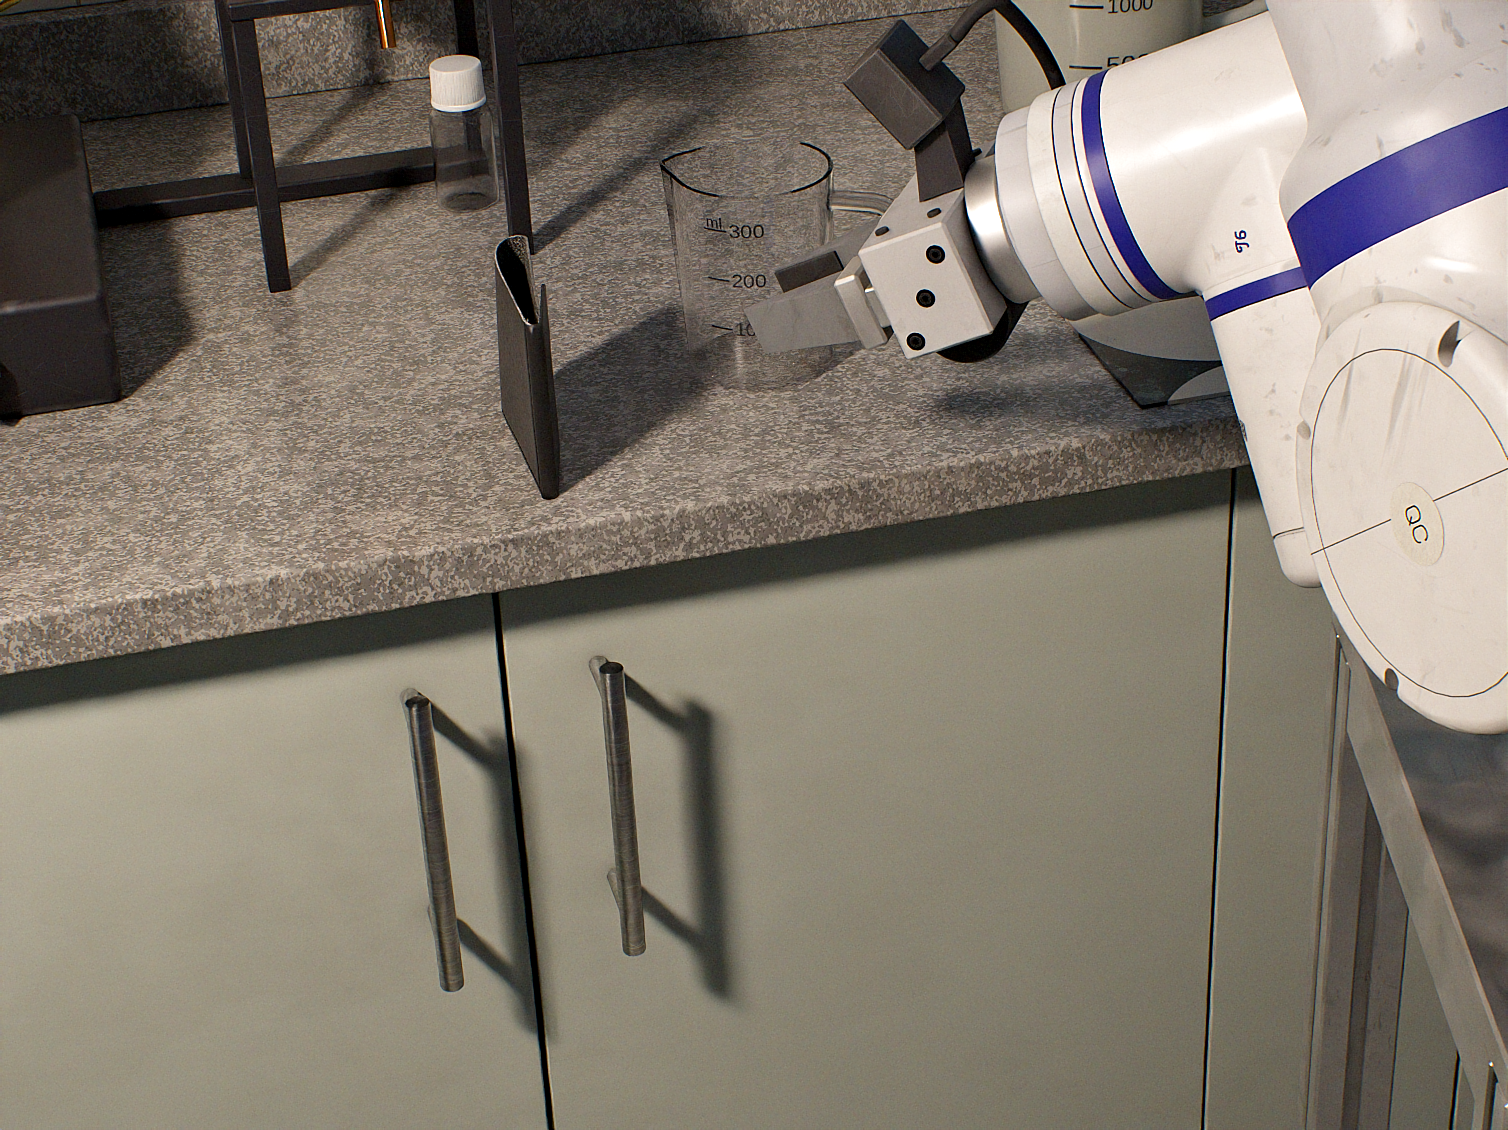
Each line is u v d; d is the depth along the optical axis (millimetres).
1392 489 983
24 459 1373
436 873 1349
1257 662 1471
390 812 1378
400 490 1328
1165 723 1475
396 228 1604
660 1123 1519
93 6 1757
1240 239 1121
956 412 1372
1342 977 1393
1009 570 1403
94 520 1315
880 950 1500
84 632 1253
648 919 1450
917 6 1882
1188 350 1415
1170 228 1138
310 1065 1440
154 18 1755
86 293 1391
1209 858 1528
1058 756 1467
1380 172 963
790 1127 1544
